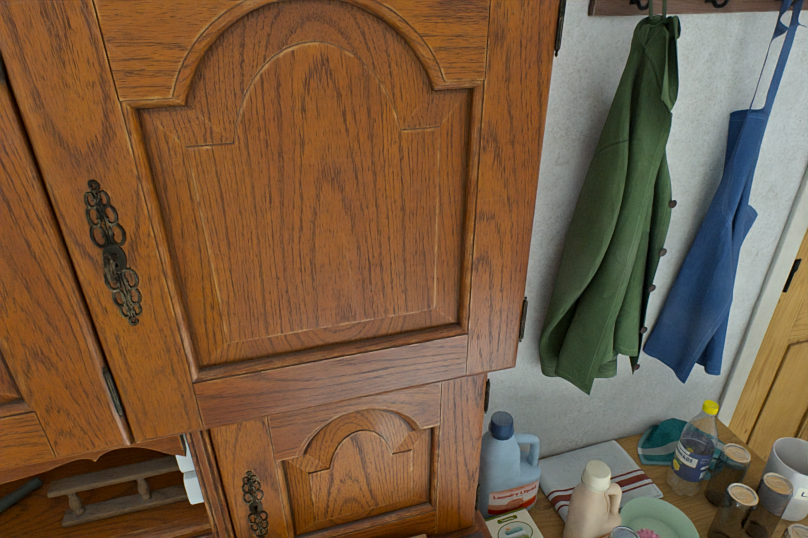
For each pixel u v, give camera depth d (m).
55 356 0.572
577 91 1.028
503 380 1.347
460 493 0.977
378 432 0.852
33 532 0.935
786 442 1.378
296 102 0.521
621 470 1.480
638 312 1.121
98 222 0.518
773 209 1.328
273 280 0.604
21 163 0.478
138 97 0.479
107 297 0.557
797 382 1.741
